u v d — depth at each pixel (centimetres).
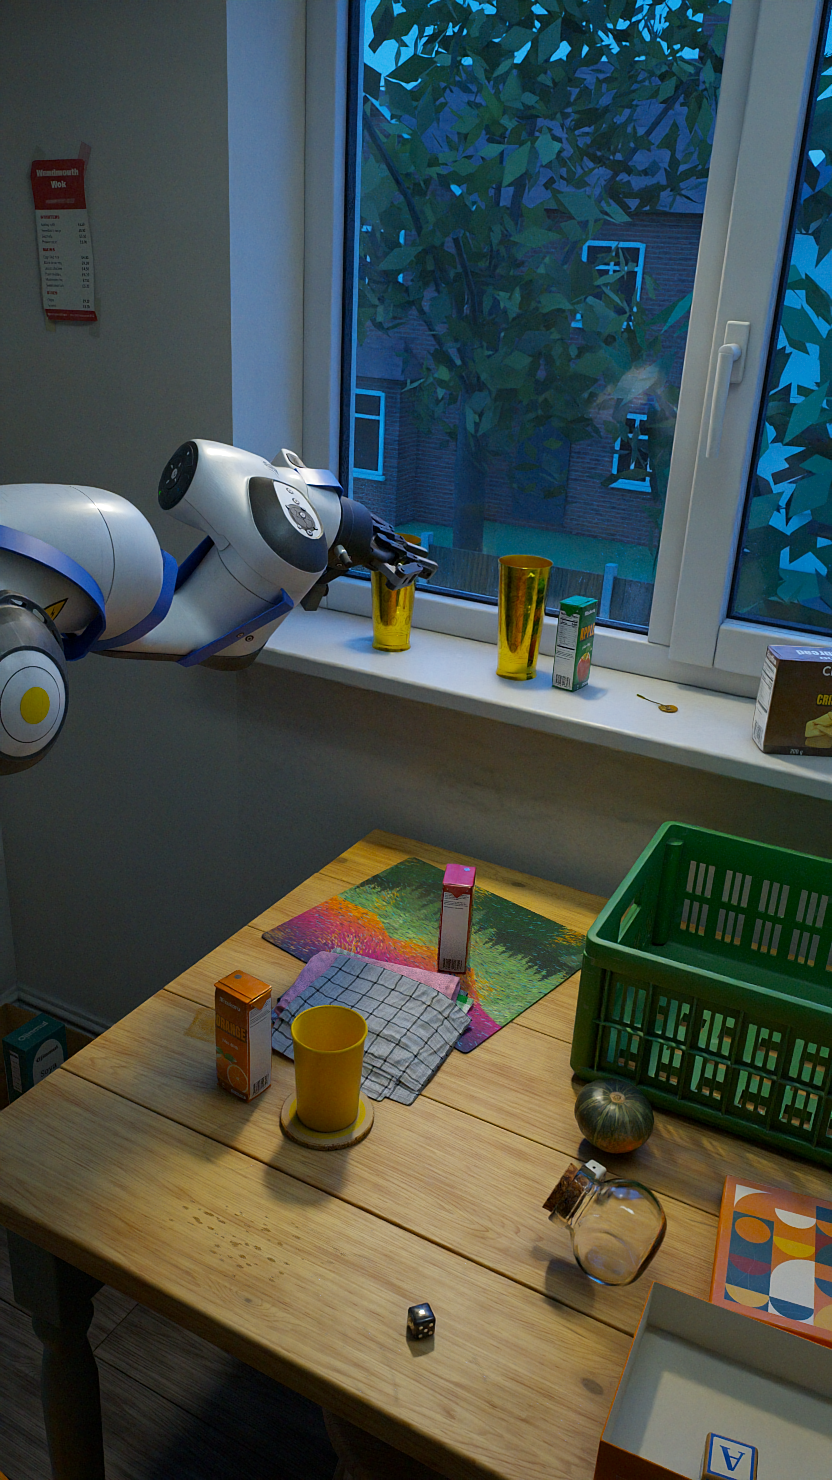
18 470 181.9
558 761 151.5
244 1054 109.3
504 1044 121.8
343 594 180.1
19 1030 204.4
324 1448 156.6
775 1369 86.3
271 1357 87.0
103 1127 107.6
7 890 218.7
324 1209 99.7
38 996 223.3
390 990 124.5
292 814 177.3
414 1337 88.0
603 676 159.4
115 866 201.4
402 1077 114.6
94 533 81.7
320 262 163.6
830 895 128.1
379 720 163.5
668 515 151.1
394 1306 90.9
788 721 134.8
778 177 130.2
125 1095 111.7
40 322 170.0
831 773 132.2
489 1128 109.9
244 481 106.6
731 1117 109.5
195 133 147.5
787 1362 85.6
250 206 152.2
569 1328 89.8
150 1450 155.1
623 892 118.7
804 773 132.1
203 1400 162.2
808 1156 107.7
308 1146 106.2
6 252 168.8
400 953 136.2
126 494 172.7
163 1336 171.3
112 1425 158.1
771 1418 83.2
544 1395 84.4
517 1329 89.5
